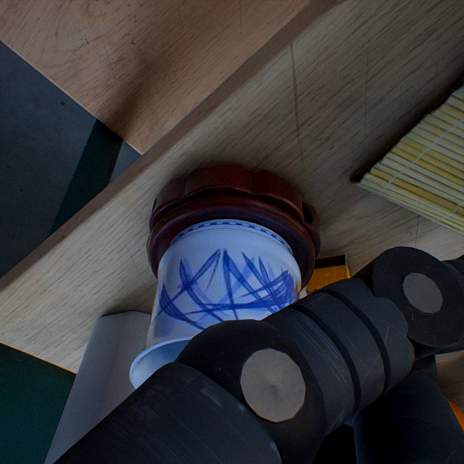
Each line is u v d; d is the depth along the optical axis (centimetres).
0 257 164.5
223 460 7.6
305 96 30.2
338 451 15.4
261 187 33.0
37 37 60.2
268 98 30.5
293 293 31.6
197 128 32.4
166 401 8.3
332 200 36.1
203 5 56.0
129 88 64.0
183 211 32.6
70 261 43.2
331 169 34.1
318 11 27.3
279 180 33.8
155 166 34.9
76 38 59.9
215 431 7.9
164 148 34.6
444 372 51.8
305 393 9.0
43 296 47.1
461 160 31.8
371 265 11.3
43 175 137.6
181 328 27.4
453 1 26.1
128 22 58.0
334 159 33.4
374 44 27.8
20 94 119.9
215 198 32.3
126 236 40.4
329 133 32.0
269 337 9.4
